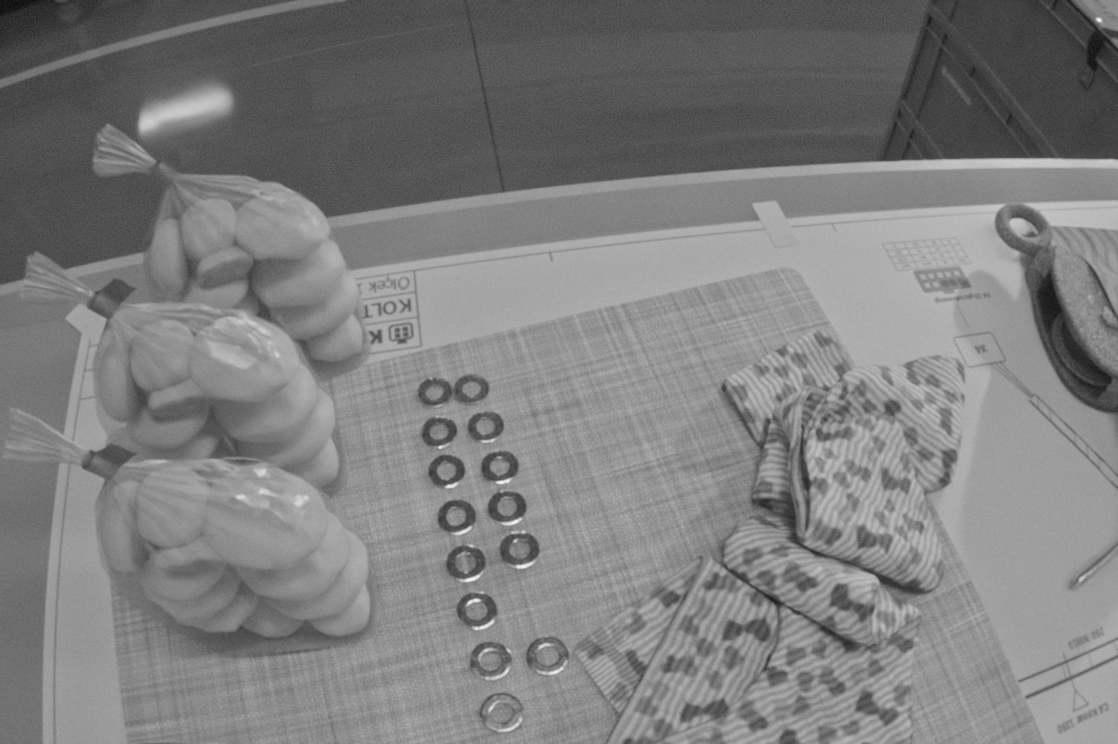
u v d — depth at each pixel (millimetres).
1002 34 1261
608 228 547
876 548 385
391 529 421
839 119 2092
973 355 492
